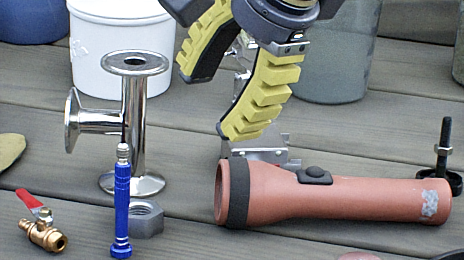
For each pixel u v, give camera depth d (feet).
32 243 2.865
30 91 3.685
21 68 3.848
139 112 3.056
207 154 3.350
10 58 3.920
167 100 3.679
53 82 3.758
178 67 3.926
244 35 3.528
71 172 3.206
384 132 3.552
